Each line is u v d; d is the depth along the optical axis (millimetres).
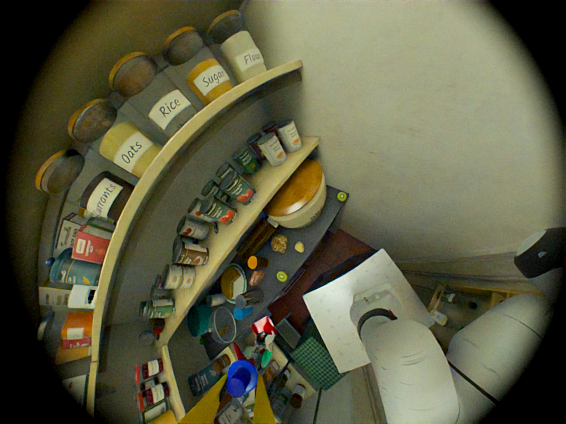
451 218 203
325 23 86
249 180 434
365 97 183
